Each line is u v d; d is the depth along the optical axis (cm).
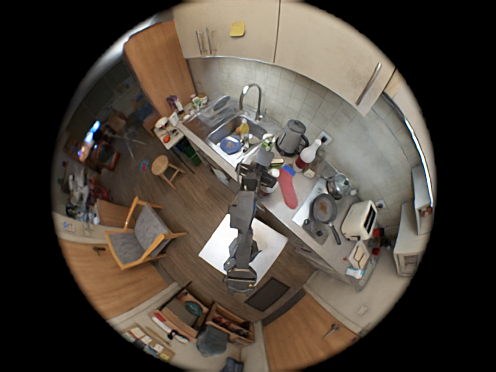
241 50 26.0
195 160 161.5
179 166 177.9
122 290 36.5
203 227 147.8
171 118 101.3
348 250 53.2
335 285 70.7
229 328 74.9
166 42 34.1
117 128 222.0
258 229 77.5
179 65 73.3
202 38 23.4
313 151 51.8
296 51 16.7
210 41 23.0
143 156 189.9
